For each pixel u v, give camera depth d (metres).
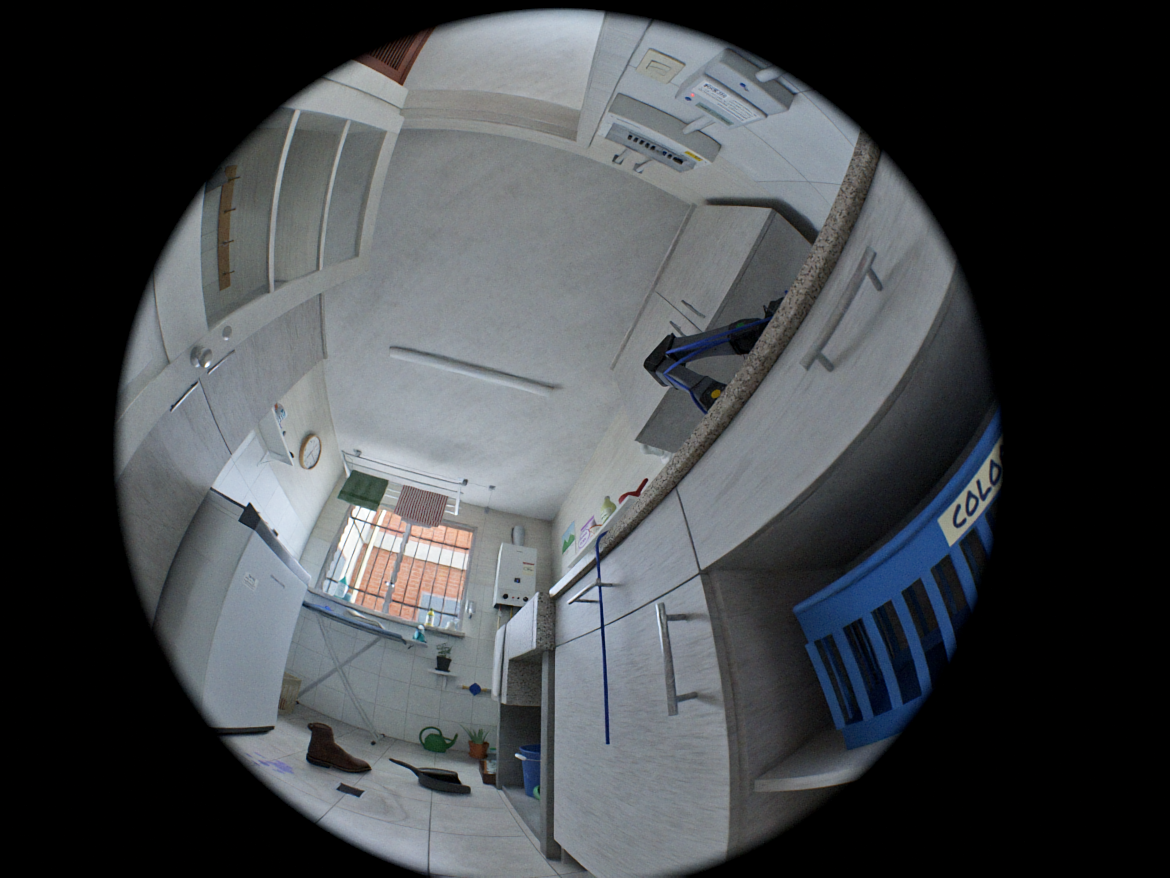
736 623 0.279
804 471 0.224
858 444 0.177
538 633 0.747
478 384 1.989
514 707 1.076
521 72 0.573
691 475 0.406
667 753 0.229
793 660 0.250
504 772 0.796
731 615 0.286
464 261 1.397
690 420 1.074
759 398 0.303
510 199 1.159
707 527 0.345
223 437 0.629
